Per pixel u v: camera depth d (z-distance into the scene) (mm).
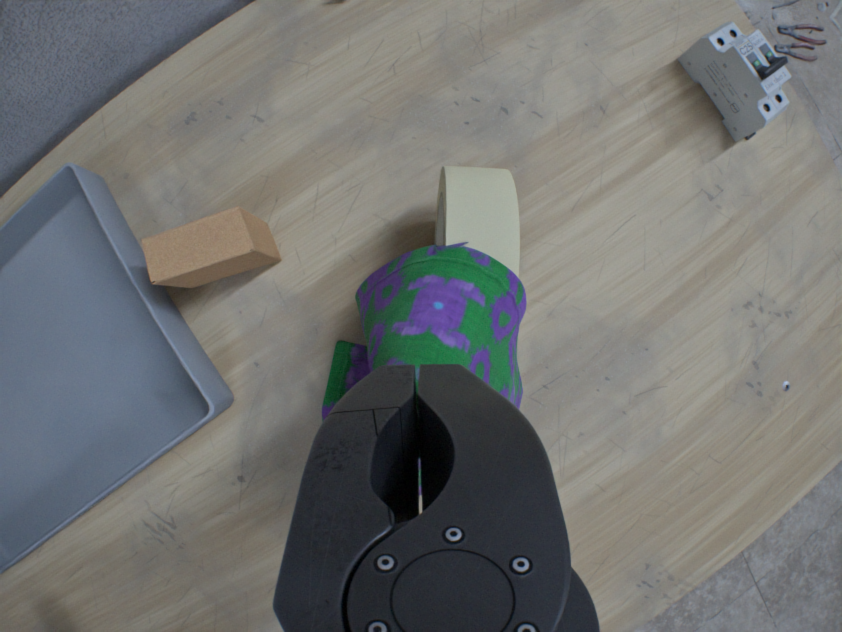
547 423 386
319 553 107
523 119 384
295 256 379
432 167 382
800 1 1222
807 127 395
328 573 102
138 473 374
